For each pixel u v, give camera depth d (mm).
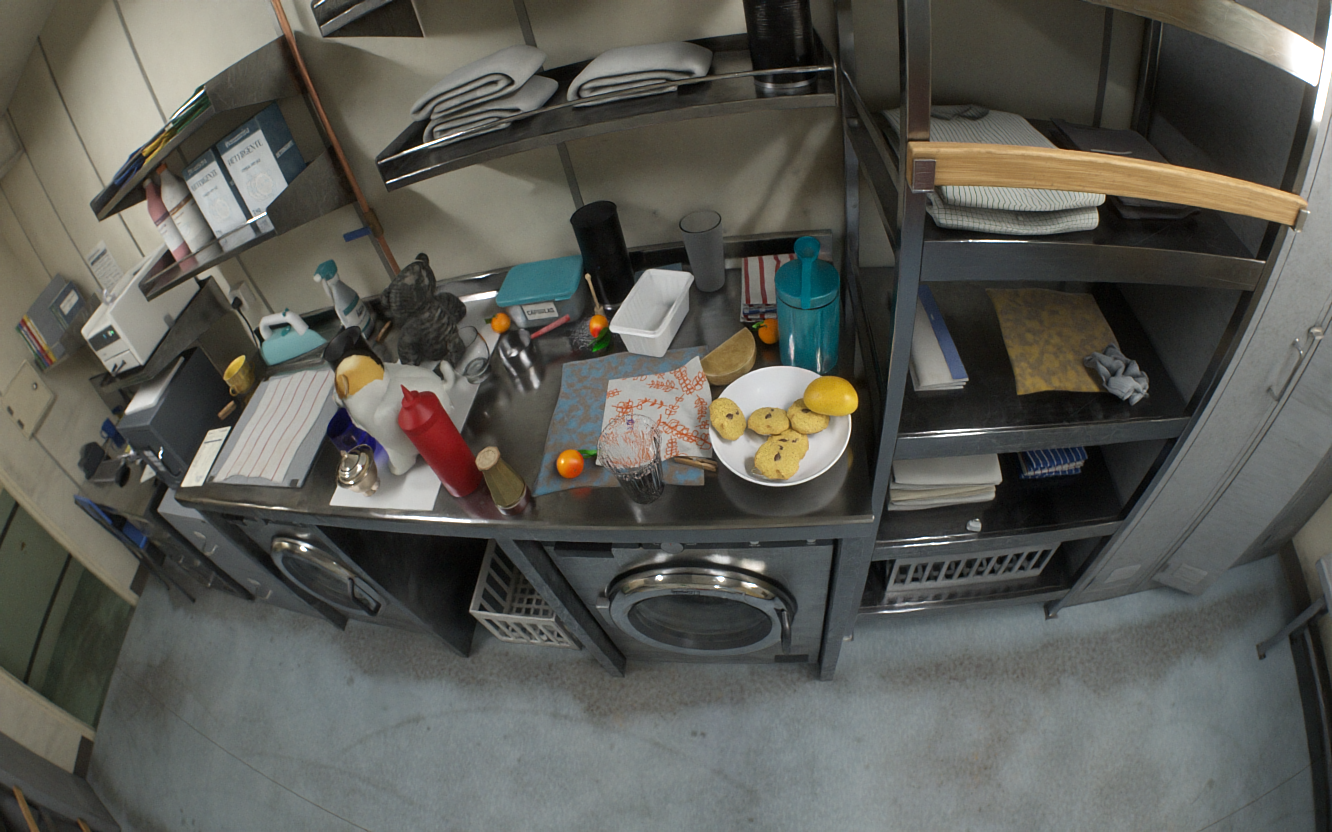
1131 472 1024
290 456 1141
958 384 931
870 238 1155
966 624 1457
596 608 1324
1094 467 1120
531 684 1637
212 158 902
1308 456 640
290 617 1950
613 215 1087
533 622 1546
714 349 1068
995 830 1048
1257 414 694
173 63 845
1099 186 471
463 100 792
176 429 1316
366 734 1580
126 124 947
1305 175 332
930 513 1177
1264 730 798
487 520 920
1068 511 1075
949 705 1321
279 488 1093
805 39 659
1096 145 701
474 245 1287
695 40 887
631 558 1099
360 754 1530
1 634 1420
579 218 1144
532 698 1605
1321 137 288
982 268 618
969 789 1149
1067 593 1264
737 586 1068
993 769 1161
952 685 1355
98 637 2033
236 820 1343
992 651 1379
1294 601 969
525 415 1061
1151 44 622
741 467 863
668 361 1071
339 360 891
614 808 1344
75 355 1822
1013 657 1345
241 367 1376
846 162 999
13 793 639
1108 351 865
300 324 1377
